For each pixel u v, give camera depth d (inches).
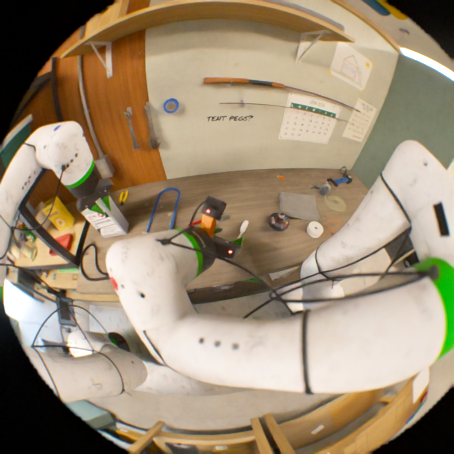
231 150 29.06
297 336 4.36
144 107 16.92
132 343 15.28
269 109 23.58
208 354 4.86
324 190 30.09
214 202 12.78
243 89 19.63
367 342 2.80
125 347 13.91
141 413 14.85
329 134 30.09
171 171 28.76
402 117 19.56
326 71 17.64
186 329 6.13
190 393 12.42
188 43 10.83
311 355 3.55
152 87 14.83
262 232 24.38
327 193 32.28
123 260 5.72
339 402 20.96
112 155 20.67
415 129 17.57
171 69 13.62
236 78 16.88
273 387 3.70
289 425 17.25
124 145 20.44
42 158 3.60
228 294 41.46
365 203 9.16
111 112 14.64
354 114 25.95
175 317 6.55
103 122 15.11
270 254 22.27
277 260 21.81
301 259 22.24
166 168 27.80
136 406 16.49
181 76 15.16
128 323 17.11
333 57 14.89
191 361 4.84
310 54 14.85
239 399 28.04
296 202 28.01
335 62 15.70
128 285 5.63
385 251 67.44
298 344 4.07
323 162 37.32
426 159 4.21
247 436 13.72
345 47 12.42
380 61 12.95
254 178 32.13
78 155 6.59
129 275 5.70
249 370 4.11
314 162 36.72
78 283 14.11
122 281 5.57
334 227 26.63
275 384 3.62
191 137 24.44
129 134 19.35
